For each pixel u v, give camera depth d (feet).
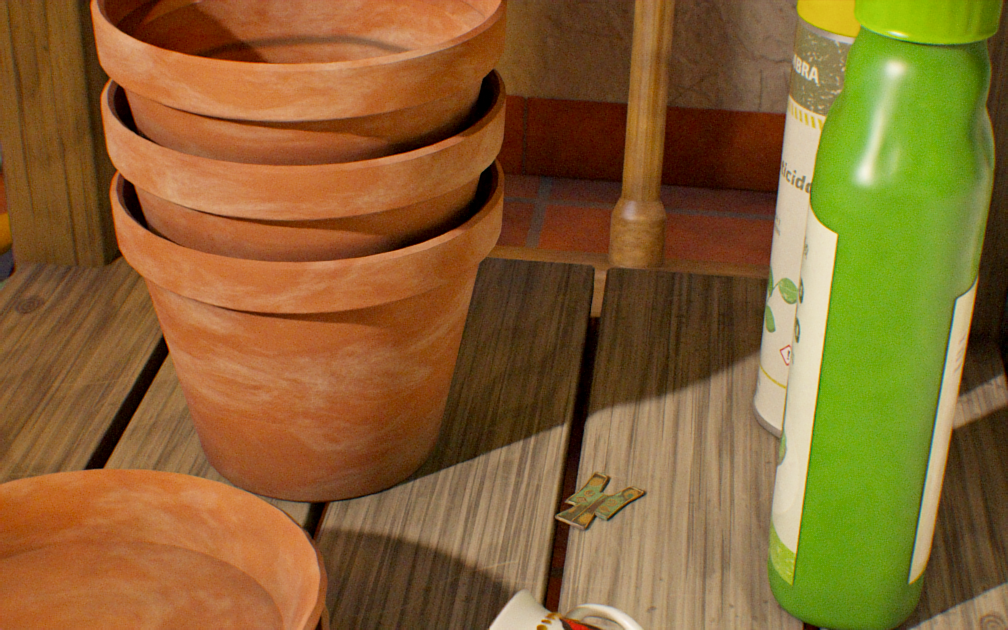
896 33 1.776
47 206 2.793
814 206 1.874
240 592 1.860
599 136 4.667
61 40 2.650
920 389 1.889
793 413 1.979
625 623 1.886
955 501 2.313
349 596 2.111
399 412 2.225
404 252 2.045
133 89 1.984
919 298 1.832
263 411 2.177
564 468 2.395
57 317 2.691
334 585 2.129
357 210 1.990
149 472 1.952
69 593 1.852
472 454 2.386
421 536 2.220
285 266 2.011
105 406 2.472
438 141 2.061
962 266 1.832
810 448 1.963
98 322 2.681
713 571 2.173
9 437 2.397
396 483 2.318
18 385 2.516
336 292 2.032
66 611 1.822
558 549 3.283
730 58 4.529
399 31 2.311
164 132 2.023
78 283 2.789
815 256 1.874
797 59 2.217
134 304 2.733
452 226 2.142
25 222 2.812
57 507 1.939
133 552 1.928
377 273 2.037
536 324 2.705
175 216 2.064
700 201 4.631
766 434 2.449
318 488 2.258
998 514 2.290
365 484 2.276
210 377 2.181
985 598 2.135
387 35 2.321
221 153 1.990
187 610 1.828
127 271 2.828
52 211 2.796
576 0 4.503
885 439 1.919
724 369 2.602
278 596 1.841
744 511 2.286
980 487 2.343
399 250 2.044
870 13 1.793
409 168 1.994
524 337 2.669
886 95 1.796
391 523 2.243
